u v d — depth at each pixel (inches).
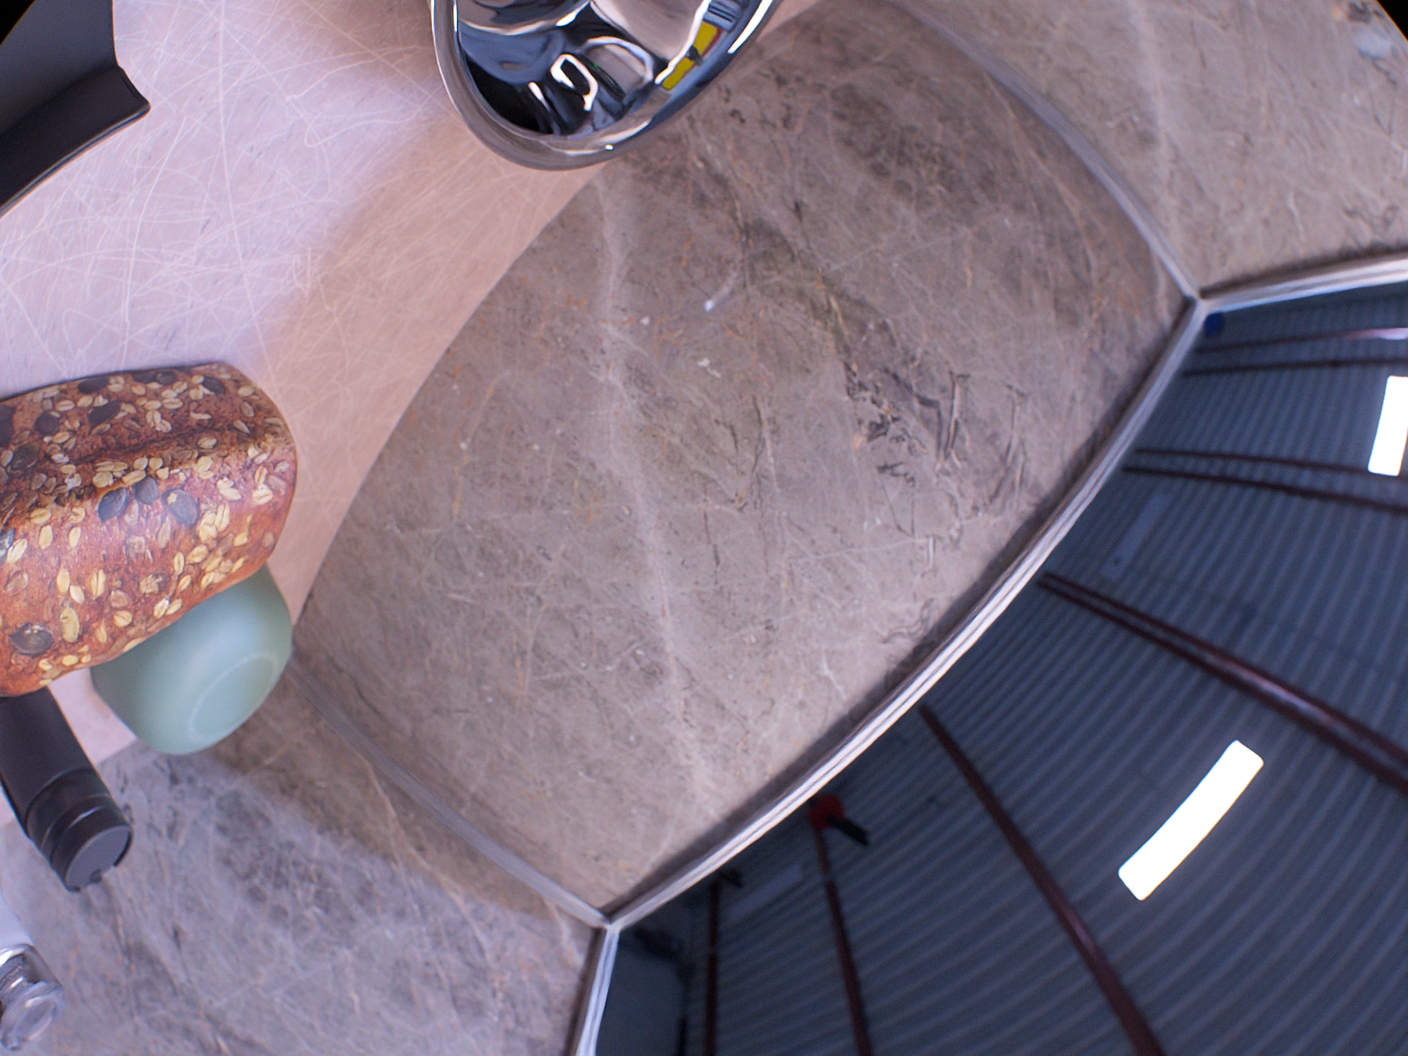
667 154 16.58
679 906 225.60
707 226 17.24
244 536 8.27
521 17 7.56
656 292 17.87
